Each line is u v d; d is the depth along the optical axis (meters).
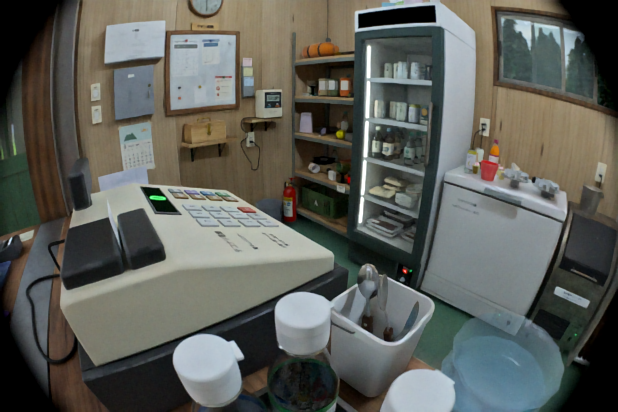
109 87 1.510
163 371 0.226
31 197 1.252
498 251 1.303
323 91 2.351
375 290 0.298
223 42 1.938
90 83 1.400
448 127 1.447
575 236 1.025
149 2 1.439
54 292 0.391
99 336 0.183
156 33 1.508
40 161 0.615
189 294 0.238
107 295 0.184
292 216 2.778
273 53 2.272
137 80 1.574
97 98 1.452
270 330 0.308
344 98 2.070
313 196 2.740
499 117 1.588
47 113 0.588
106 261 0.190
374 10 1.411
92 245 0.208
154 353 0.221
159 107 1.818
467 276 1.484
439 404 0.099
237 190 2.487
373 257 1.988
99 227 0.242
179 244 0.263
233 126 2.273
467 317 1.535
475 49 1.511
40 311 0.329
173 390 0.239
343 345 0.283
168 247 0.249
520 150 1.526
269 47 2.226
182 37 1.714
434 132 1.382
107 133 1.611
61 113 0.652
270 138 2.546
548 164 1.379
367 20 1.473
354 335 0.259
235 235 0.332
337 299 0.296
